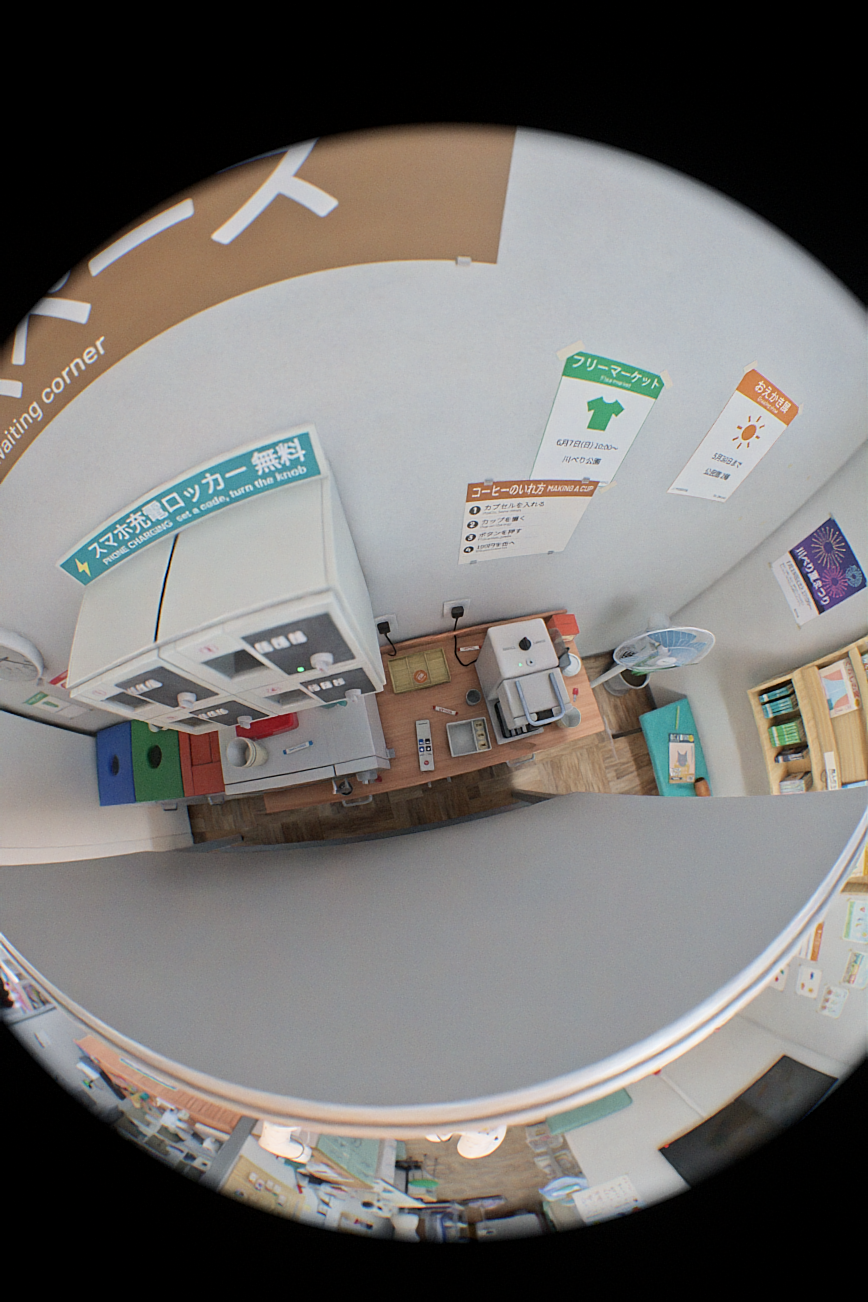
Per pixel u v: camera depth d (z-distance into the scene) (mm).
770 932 98
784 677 825
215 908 370
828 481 431
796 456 386
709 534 808
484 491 546
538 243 104
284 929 318
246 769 739
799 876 125
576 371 304
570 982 158
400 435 389
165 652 296
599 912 251
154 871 556
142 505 261
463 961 226
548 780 1862
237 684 445
